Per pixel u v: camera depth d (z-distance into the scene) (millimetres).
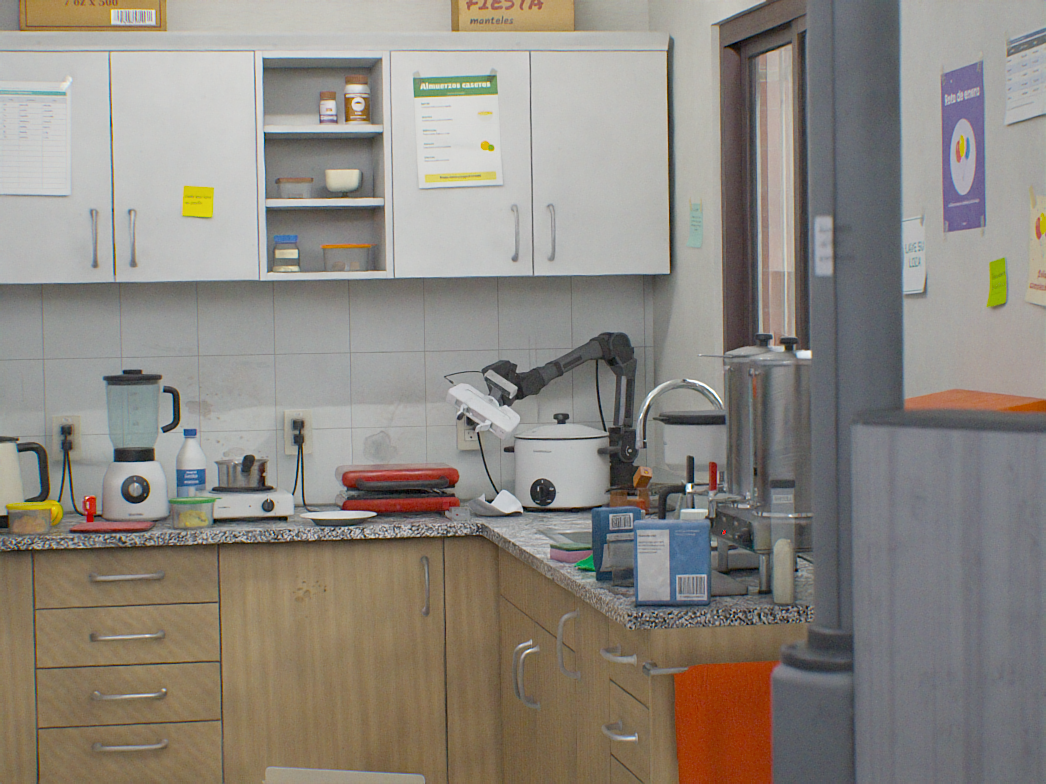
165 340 6558
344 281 6629
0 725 5964
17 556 5955
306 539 6027
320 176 6576
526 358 6718
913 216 4574
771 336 4856
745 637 4429
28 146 6174
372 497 6277
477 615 6144
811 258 1399
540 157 6387
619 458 6628
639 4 6738
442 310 6675
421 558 6112
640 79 6422
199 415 6580
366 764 6114
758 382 4652
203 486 6435
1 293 6483
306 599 6073
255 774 6070
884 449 1290
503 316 6703
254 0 6567
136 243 6228
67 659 5984
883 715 1298
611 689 4754
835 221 1381
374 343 6649
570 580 4932
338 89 6574
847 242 1379
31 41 6155
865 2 1372
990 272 4181
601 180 6416
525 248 6391
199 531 5992
